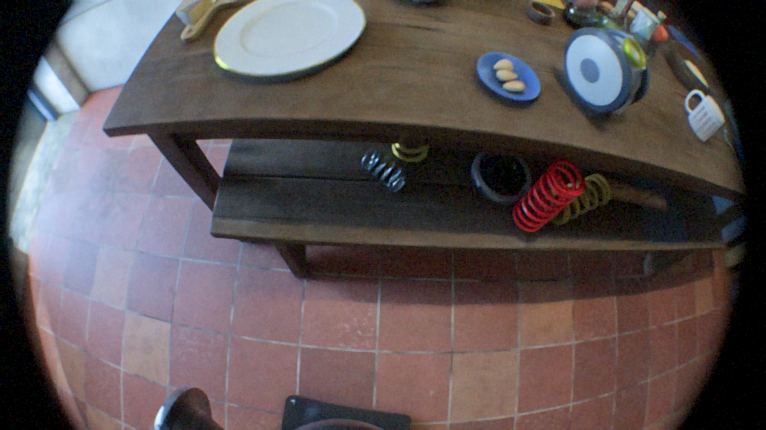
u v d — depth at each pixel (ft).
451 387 3.255
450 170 2.560
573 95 1.633
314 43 1.612
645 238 2.419
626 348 3.383
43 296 3.160
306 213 2.372
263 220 2.337
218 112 1.459
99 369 2.931
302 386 3.199
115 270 3.506
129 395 2.877
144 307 3.368
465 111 1.510
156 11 3.476
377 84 1.548
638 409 2.995
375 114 1.473
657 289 3.715
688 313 3.539
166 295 3.460
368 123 1.481
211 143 4.305
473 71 1.628
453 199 2.465
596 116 1.587
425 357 3.384
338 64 1.596
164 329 3.295
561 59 1.764
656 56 2.068
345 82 1.546
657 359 3.279
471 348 3.430
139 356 3.113
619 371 3.259
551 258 3.868
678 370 3.164
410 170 2.542
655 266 3.568
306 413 2.976
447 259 3.820
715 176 1.547
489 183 2.473
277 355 3.314
